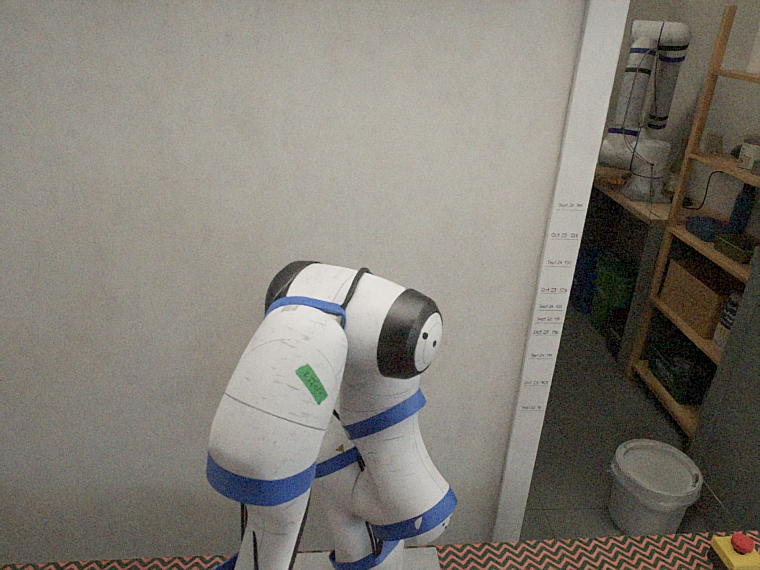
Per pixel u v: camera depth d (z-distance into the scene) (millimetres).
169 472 1371
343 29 987
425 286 1206
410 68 1021
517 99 1055
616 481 2256
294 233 1137
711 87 2563
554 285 1205
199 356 1242
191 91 1013
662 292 2962
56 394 1259
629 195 3180
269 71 1007
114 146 1044
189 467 1369
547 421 2844
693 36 3303
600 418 2886
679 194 2769
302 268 693
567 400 3007
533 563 1176
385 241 1157
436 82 1034
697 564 1193
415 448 821
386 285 657
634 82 3041
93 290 1161
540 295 1213
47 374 1236
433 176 1107
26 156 1042
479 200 1133
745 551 1139
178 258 1144
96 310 1180
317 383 566
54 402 1267
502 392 1335
